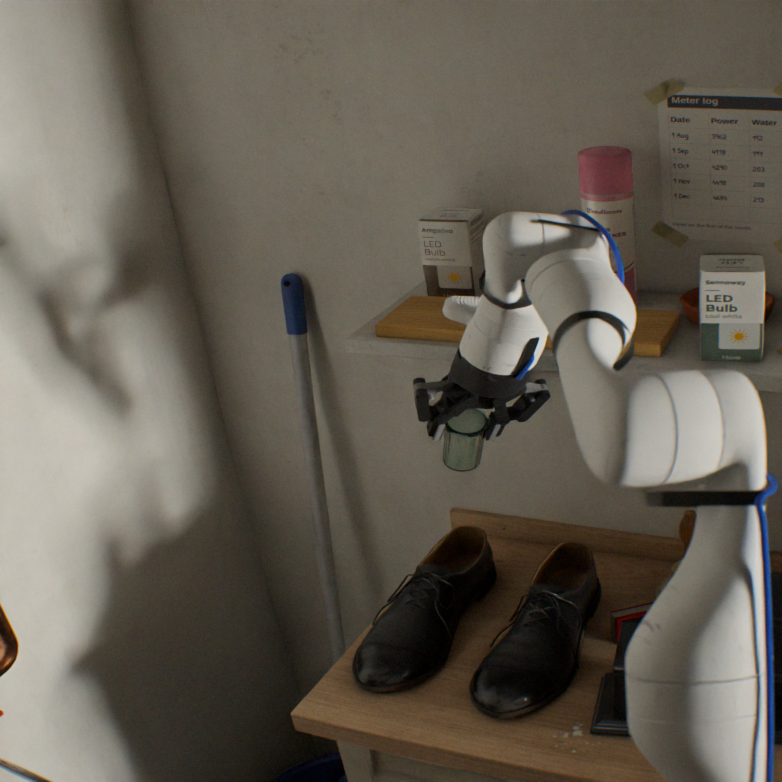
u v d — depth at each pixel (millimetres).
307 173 1444
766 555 698
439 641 1376
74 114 1363
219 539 1787
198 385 1683
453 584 1428
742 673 688
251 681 1929
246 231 1535
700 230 1268
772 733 682
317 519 1689
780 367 1108
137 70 1450
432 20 1258
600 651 1367
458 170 1355
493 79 1270
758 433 716
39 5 1271
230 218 1533
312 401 1608
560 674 1300
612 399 720
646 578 1500
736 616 695
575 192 1309
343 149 1402
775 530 1453
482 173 1344
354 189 1429
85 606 1517
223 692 1854
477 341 1091
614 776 1160
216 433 1741
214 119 1454
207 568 1768
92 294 1449
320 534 1700
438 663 1363
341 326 1559
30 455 1389
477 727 1259
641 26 1165
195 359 1667
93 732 1559
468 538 1541
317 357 1607
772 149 1180
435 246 1330
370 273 1491
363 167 1405
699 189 1241
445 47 1271
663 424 706
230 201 1518
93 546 1518
